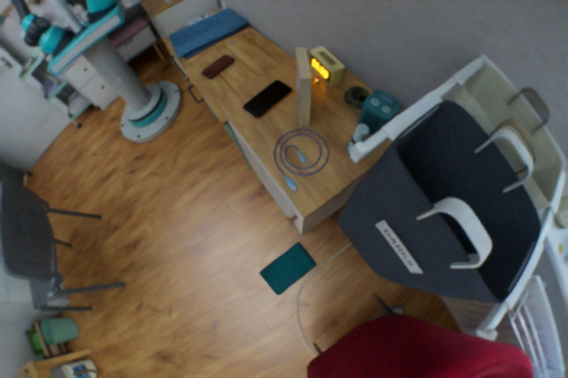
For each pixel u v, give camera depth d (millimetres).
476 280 166
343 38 578
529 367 186
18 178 1229
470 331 660
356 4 440
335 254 1066
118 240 1167
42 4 634
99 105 1460
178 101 1386
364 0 411
